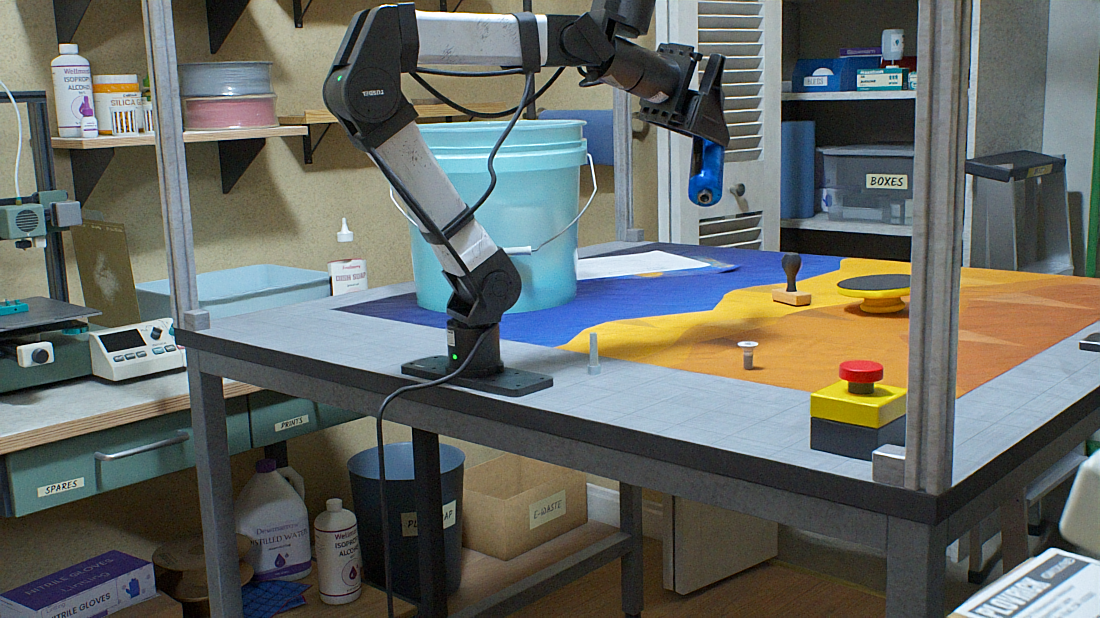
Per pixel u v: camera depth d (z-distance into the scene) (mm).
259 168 2646
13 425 1682
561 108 3105
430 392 1338
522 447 1263
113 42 2359
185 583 2349
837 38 3357
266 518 2457
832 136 3420
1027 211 2868
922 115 886
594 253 2324
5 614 2049
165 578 2377
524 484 3378
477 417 1305
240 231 2628
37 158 2042
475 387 1301
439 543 2333
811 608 2672
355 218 2865
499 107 3007
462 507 2820
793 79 3034
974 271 1969
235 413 1931
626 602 2630
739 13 2605
